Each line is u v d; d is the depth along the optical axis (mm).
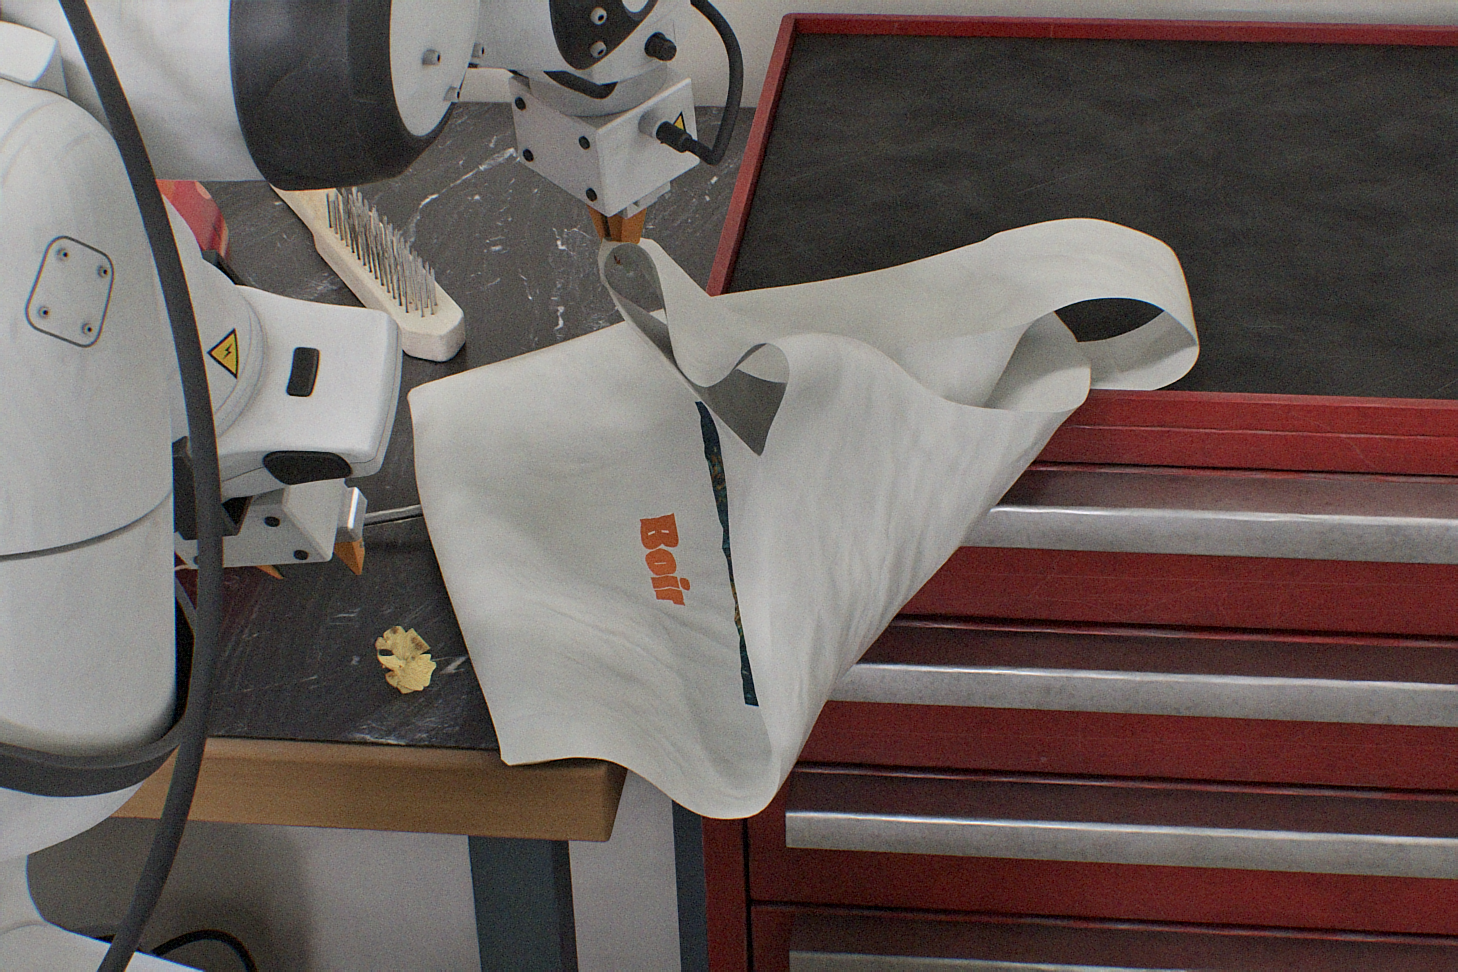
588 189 1370
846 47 1846
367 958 2337
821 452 1384
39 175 760
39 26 801
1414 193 1653
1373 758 1546
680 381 1482
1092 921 1624
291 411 1155
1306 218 1632
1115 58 1819
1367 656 1502
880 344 1482
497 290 1718
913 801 1569
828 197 1672
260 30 789
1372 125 1728
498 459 1477
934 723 1568
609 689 1373
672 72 1371
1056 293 1448
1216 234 1619
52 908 2351
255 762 1354
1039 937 1618
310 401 1157
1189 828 1543
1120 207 1650
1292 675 1491
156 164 831
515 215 1799
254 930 2337
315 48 791
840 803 1570
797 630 1379
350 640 1424
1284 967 1591
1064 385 1459
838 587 1386
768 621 1377
